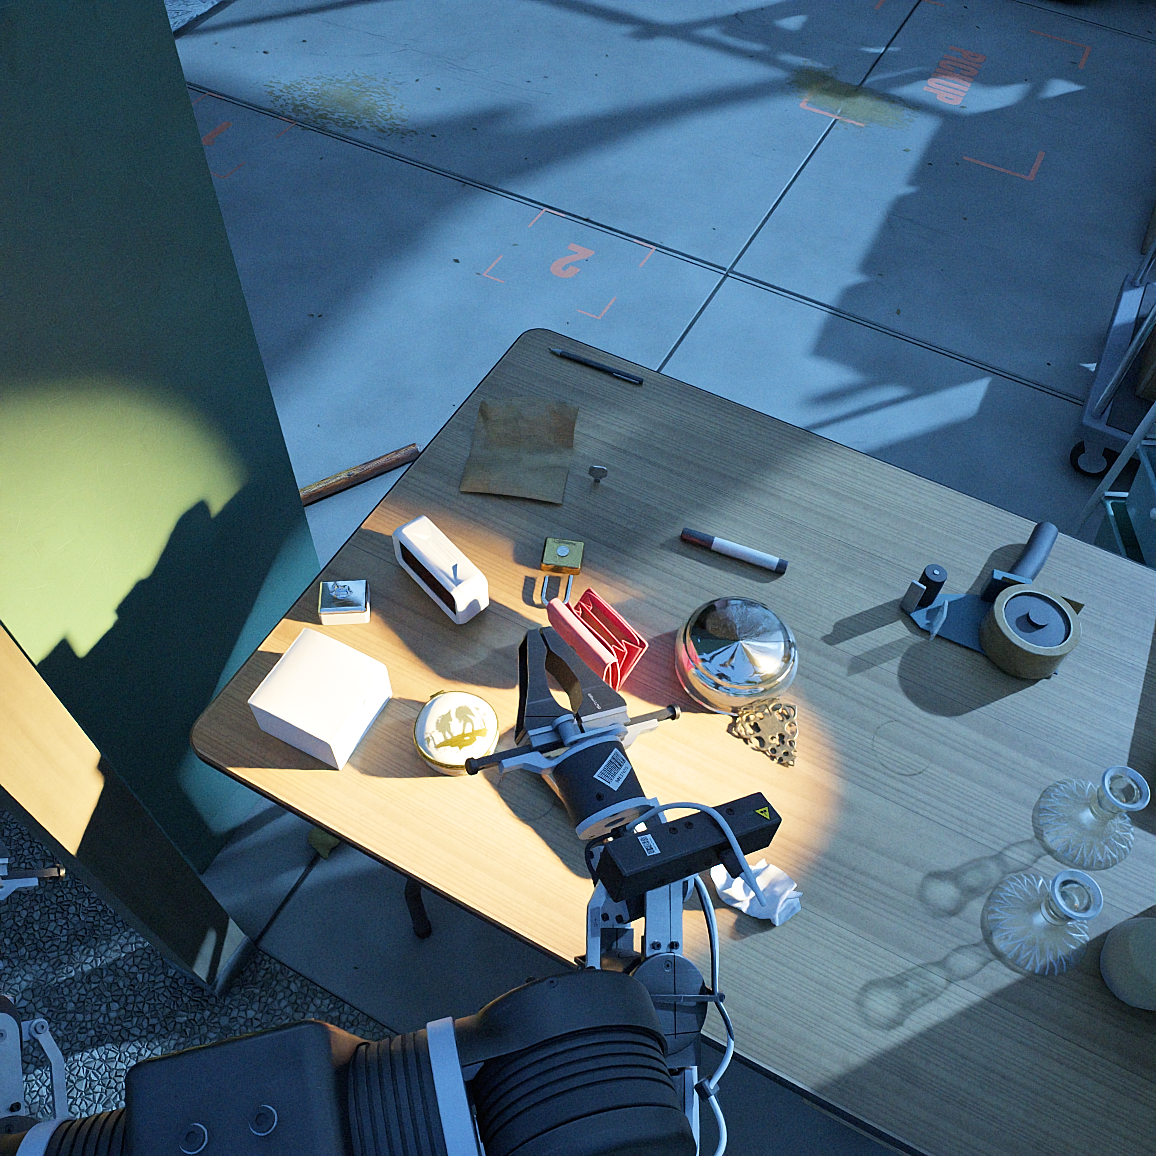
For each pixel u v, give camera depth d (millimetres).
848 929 991
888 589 1227
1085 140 3167
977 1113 898
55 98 878
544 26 3449
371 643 1160
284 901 1721
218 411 1269
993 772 1093
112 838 1159
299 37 3359
